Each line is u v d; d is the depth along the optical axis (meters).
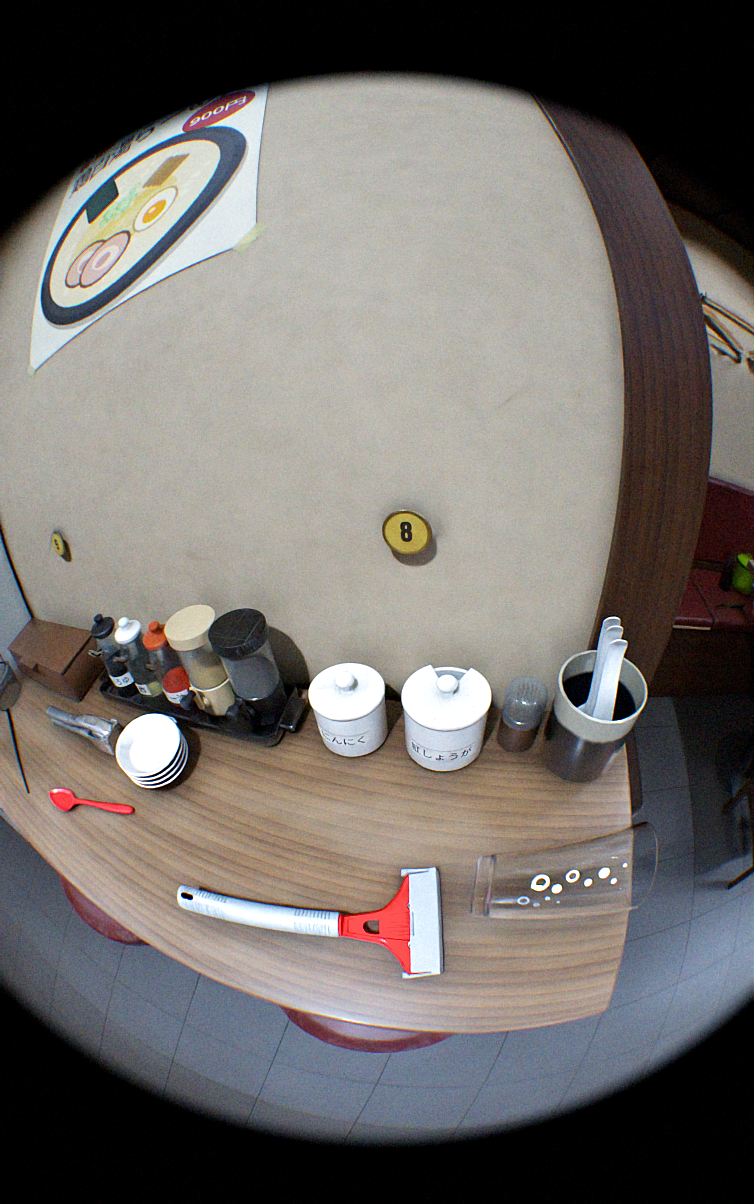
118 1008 0.371
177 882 0.292
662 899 0.735
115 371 0.311
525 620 0.400
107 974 0.515
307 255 0.228
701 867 0.760
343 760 0.420
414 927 0.254
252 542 0.413
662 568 0.317
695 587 1.324
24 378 0.309
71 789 0.364
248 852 0.331
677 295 0.157
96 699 0.498
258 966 0.226
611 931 0.215
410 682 0.399
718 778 1.028
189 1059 0.268
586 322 0.222
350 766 0.414
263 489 0.375
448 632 0.428
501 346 0.257
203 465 0.370
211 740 0.446
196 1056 0.300
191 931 0.246
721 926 0.471
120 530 0.442
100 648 0.460
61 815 0.326
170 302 0.260
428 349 0.272
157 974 0.621
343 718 0.381
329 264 0.234
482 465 0.321
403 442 0.324
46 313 0.237
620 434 0.272
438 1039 0.272
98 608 0.547
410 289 0.241
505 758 0.403
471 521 0.353
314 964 0.234
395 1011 0.188
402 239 0.210
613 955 0.189
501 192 0.152
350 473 0.350
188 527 0.418
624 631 0.366
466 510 0.348
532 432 0.294
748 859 0.650
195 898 0.253
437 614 0.418
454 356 0.271
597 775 0.355
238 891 0.294
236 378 0.311
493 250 0.201
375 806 0.374
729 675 1.279
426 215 0.188
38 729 0.438
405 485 0.347
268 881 0.306
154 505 0.410
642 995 0.408
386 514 0.366
